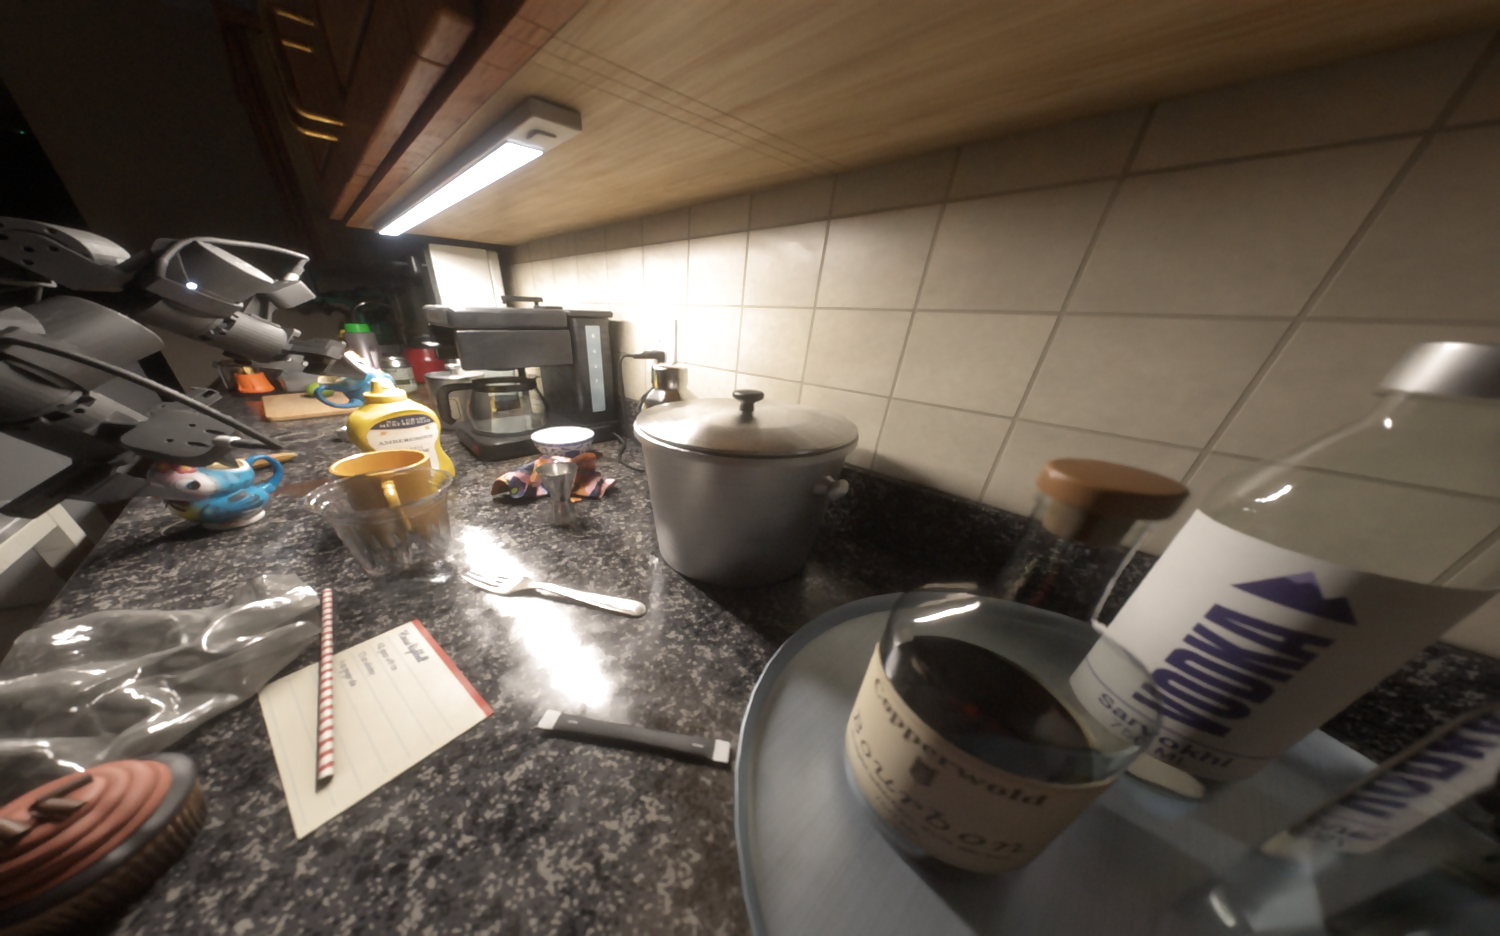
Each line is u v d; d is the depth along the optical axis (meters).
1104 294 0.290
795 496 0.327
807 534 0.373
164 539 0.426
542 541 0.447
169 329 0.416
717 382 0.601
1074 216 0.289
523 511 0.510
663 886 0.183
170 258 0.382
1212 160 0.242
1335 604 0.158
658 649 0.310
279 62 0.392
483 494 0.552
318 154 0.623
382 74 0.291
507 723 0.252
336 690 0.268
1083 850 0.199
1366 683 0.167
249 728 0.243
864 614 0.349
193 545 0.418
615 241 0.677
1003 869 0.175
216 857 0.187
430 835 0.198
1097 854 0.197
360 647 0.302
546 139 0.302
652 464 0.351
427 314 0.630
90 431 0.314
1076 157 0.280
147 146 1.562
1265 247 0.237
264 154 1.666
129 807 0.173
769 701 0.269
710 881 0.185
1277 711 0.180
